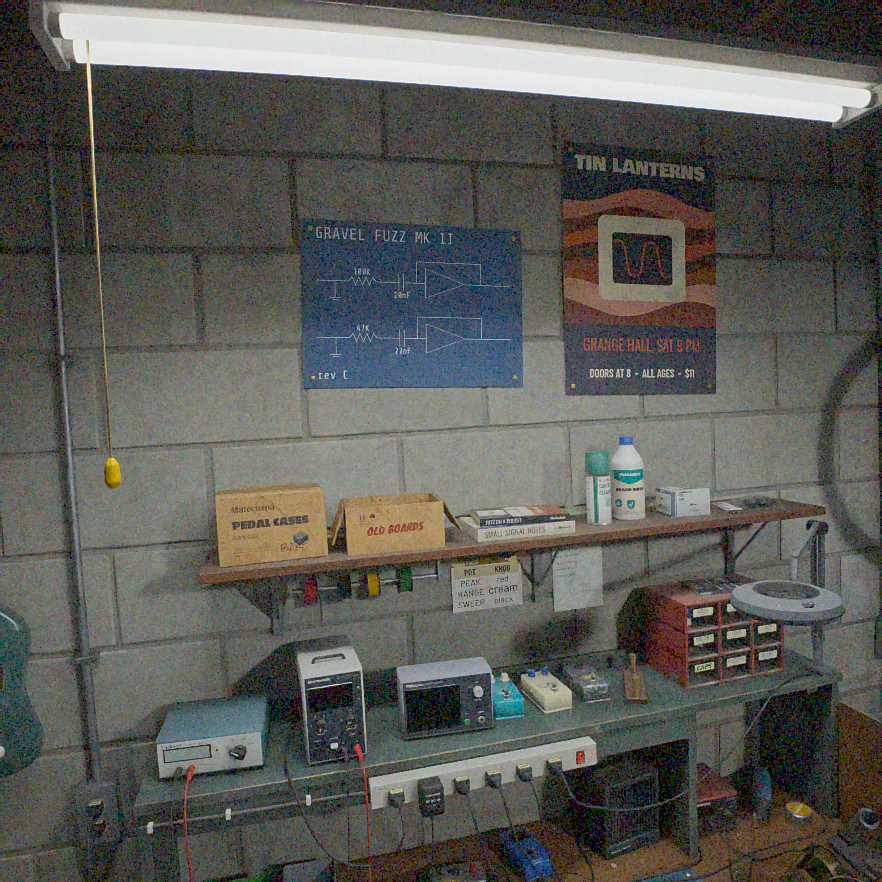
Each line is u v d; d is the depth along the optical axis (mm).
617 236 1562
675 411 1623
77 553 1263
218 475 1355
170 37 738
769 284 1681
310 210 1383
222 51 799
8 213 1238
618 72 879
